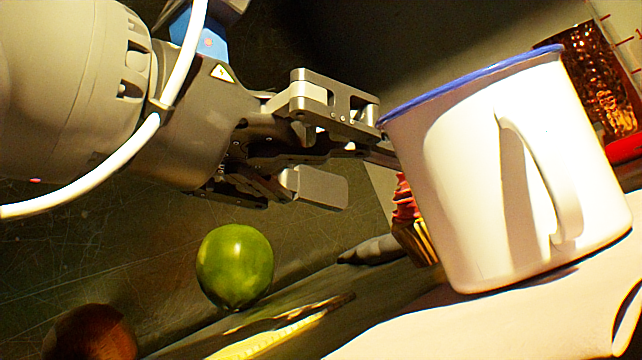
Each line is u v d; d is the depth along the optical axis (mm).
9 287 805
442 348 284
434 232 374
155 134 469
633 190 520
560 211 322
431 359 281
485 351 264
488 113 355
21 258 823
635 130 829
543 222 345
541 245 344
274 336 513
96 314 541
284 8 1177
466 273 360
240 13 531
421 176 372
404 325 369
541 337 251
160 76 478
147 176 486
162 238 923
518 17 1027
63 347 527
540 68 366
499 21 1044
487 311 323
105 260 874
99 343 528
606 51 837
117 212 903
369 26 1175
